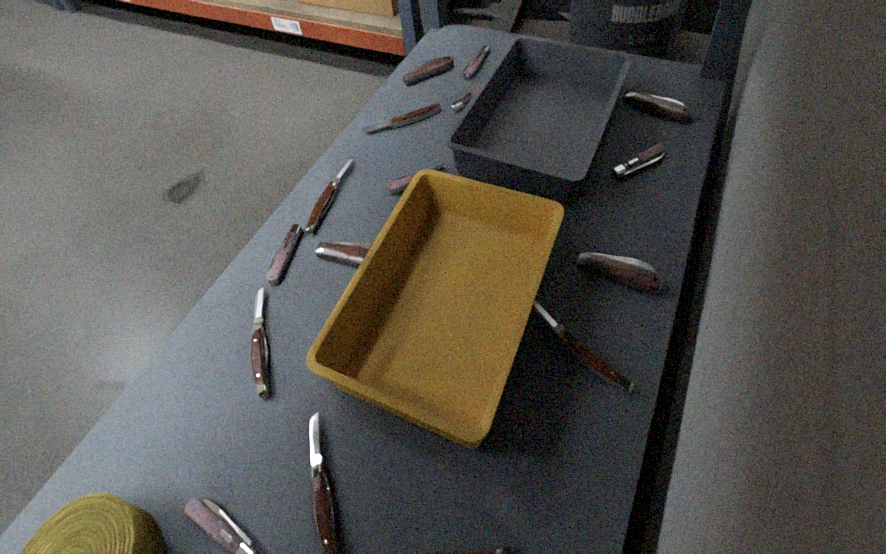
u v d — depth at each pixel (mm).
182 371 615
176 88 1481
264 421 563
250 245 731
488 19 1358
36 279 1064
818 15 436
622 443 503
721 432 364
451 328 604
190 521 506
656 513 524
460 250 675
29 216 1197
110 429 578
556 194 691
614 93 749
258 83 1440
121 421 583
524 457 506
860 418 181
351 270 680
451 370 571
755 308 369
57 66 1663
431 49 1004
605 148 769
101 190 1225
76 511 473
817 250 274
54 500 535
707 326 547
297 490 512
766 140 510
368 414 554
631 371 548
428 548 467
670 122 789
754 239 437
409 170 789
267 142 1261
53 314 998
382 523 484
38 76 1635
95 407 858
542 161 762
